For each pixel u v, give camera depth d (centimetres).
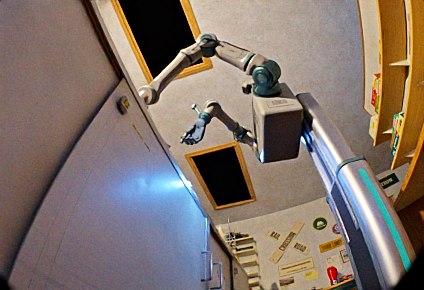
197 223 82.5
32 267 17.7
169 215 62.4
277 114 80.9
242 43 224.0
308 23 208.6
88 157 38.0
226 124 125.3
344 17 200.7
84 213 31.9
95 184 37.4
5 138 22.7
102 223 35.1
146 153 61.5
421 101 92.9
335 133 70.2
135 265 38.4
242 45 225.1
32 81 30.2
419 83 86.5
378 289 27.6
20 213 21.3
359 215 44.1
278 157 91.6
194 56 95.8
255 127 101.4
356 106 258.0
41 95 31.9
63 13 41.0
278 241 321.1
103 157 42.5
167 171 71.7
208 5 204.7
